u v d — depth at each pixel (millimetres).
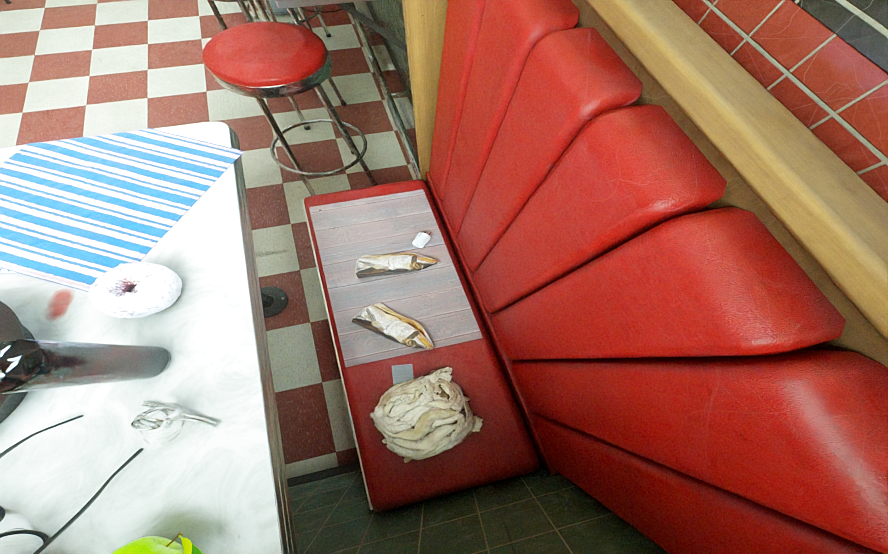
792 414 189
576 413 453
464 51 459
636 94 276
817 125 213
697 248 221
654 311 264
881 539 166
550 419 590
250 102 1649
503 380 712
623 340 311
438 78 617
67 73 1695
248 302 465
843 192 185
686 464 279
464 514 555
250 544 356
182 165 558
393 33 1502
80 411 403
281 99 1664
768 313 198
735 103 212
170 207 524
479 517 535
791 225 197
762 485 218
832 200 182
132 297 420
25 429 394
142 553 306
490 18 370
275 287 1248
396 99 1688
